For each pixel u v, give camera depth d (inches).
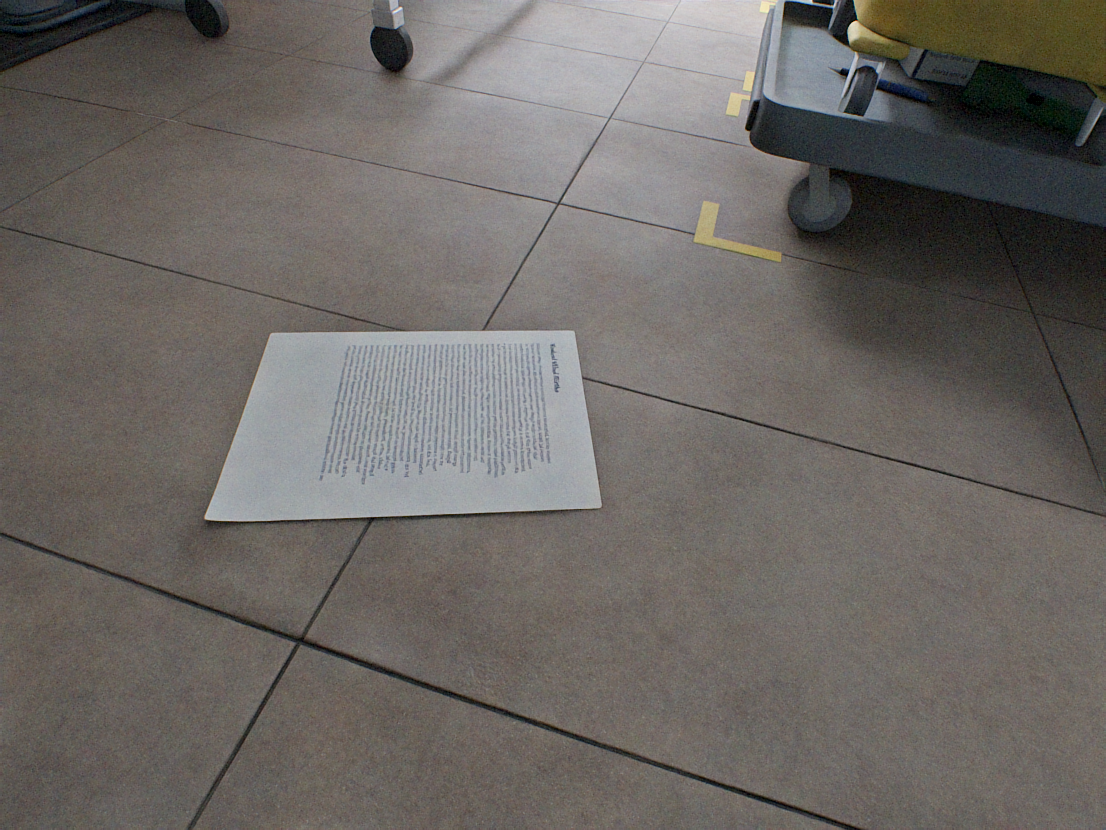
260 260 24.05
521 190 29.35
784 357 22.55
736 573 16.38
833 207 27.44
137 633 14.07
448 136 32.72
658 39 47.11
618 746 13.28
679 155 33.36
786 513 17.82
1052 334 24.94
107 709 12.95
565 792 12.61
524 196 29.08
